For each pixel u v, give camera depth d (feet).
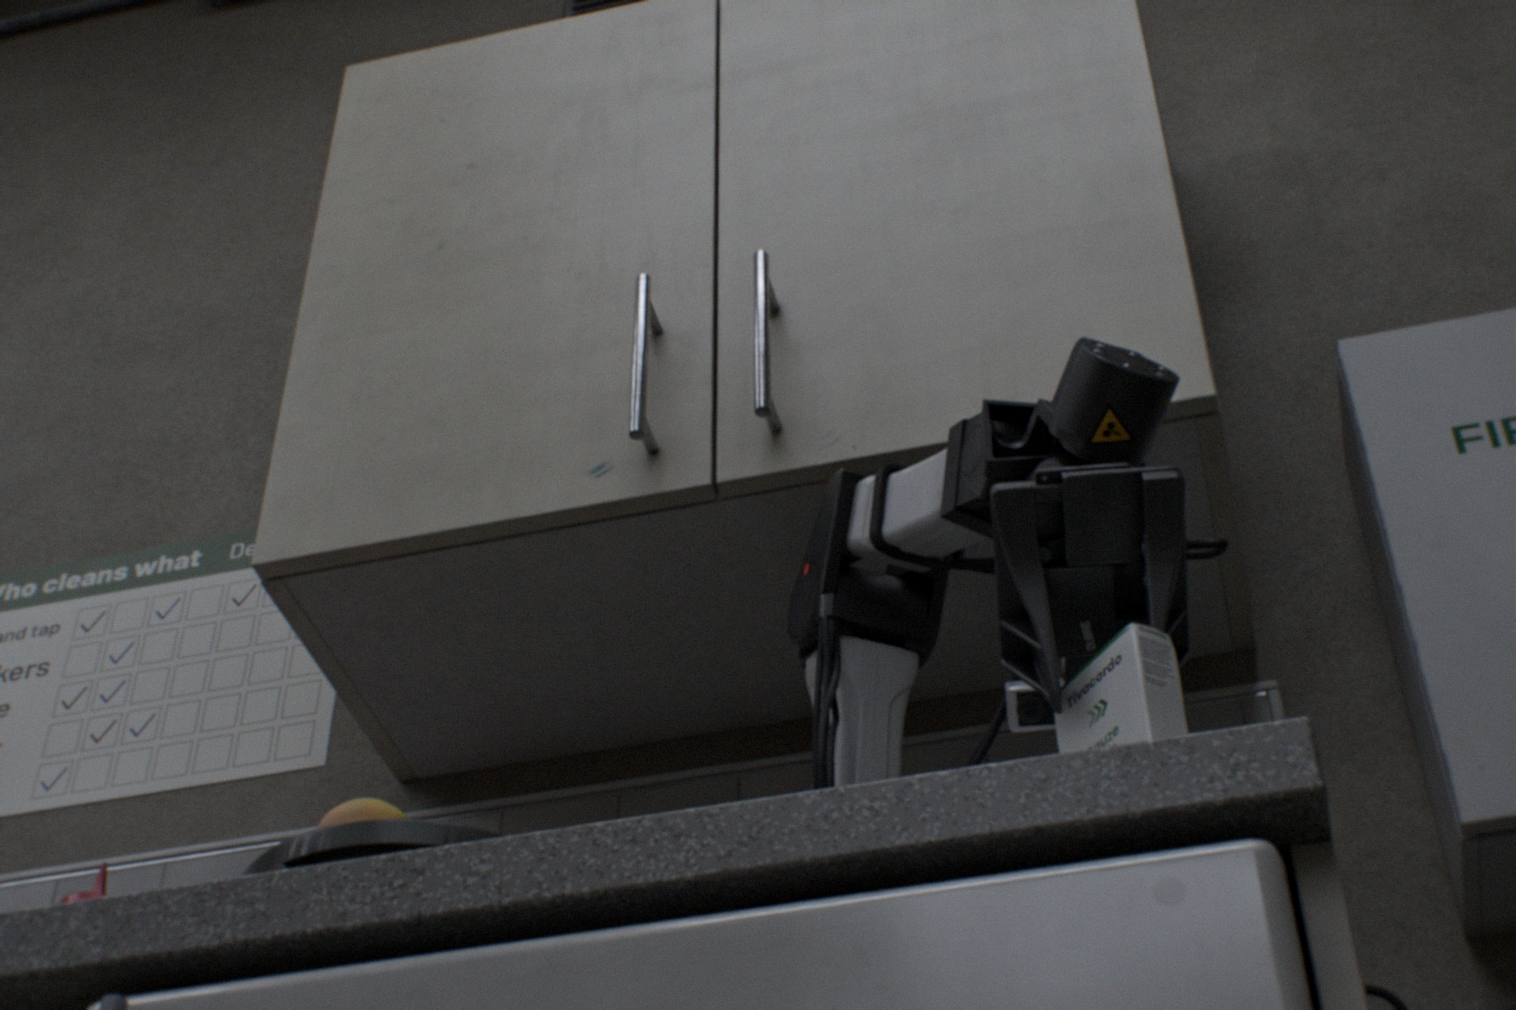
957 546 4.685
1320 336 6.351
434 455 5.497
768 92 6.118
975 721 5.775
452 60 6.606
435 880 3.324
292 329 7.550
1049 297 5.316
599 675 5.759
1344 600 5.732
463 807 5.966
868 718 4.766
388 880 3.346
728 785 5.803
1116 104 5.717
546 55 6.501
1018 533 3.681
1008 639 3.783
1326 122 6.931
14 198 8.500
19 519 7.260
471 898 3.285
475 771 6.086
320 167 8.128
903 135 5.851
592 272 5.804
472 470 5.427
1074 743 3.549
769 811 3.253
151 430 7.388
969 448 4.279
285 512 5.497
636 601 5.524
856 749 4.727
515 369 5.630
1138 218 5.418
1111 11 5.972
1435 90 6.901
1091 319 5.233
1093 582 3.765
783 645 5.669
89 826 6.309
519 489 5.342
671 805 5.807
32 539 7.179
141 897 3.445
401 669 5.729
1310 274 6.521
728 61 6.258
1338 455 6.050
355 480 5.509
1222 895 2.978
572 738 5.975
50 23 9.291
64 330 7.870
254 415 7.305
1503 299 6.269
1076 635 3.796
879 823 3.191
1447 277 6.377
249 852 6.061
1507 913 4.957
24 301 8.045
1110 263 5.340
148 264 8.003
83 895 4.512
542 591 5.490
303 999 3.243
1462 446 5.332
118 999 3.153
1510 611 4.995
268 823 6.150
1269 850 3.015
